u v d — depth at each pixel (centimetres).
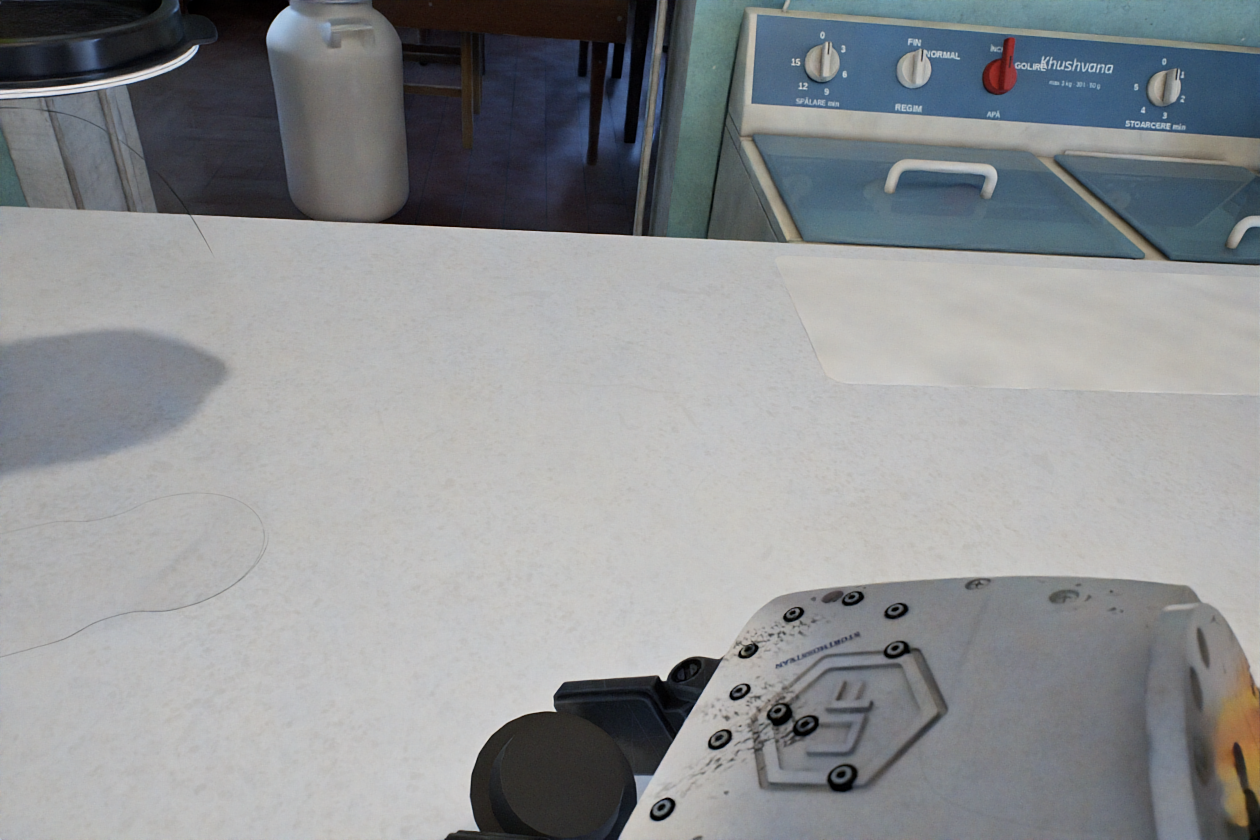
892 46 120.2
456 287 72.8
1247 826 14.0
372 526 50.9
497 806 23.4
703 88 129.7
